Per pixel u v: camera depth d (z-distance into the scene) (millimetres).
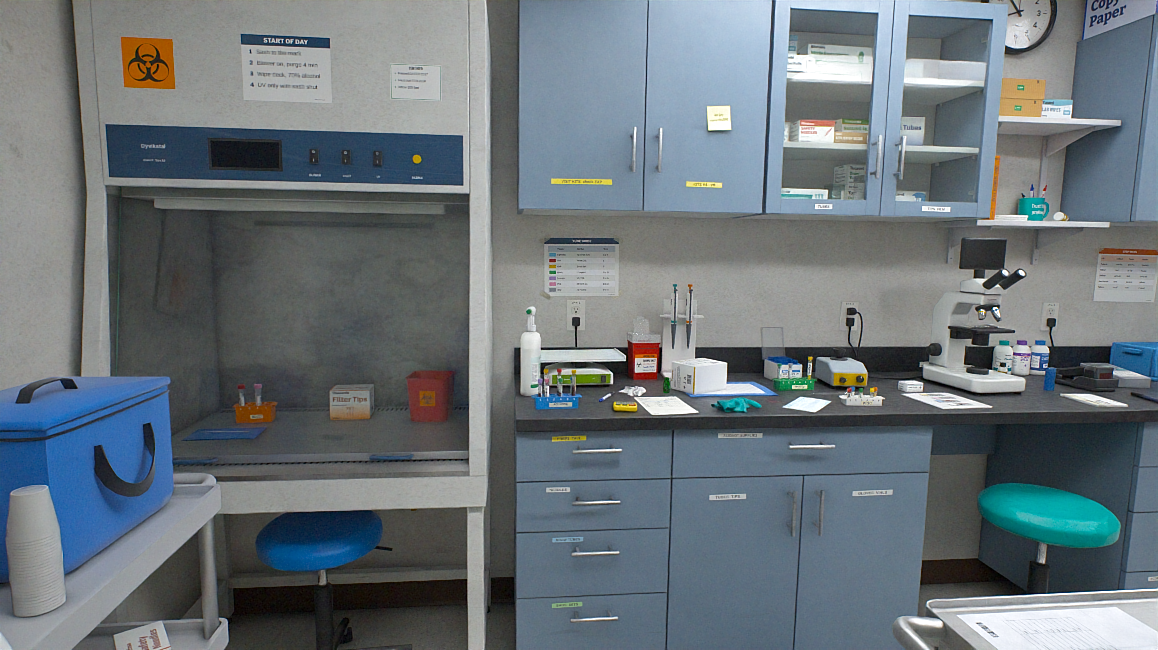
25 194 1454
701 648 1935
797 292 2493
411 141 1677
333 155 1662
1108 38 2357
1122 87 2303
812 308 2507
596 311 2419
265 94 1627
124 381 1306
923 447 1932
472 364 1698
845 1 2058
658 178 2064
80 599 1007
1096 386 2209
